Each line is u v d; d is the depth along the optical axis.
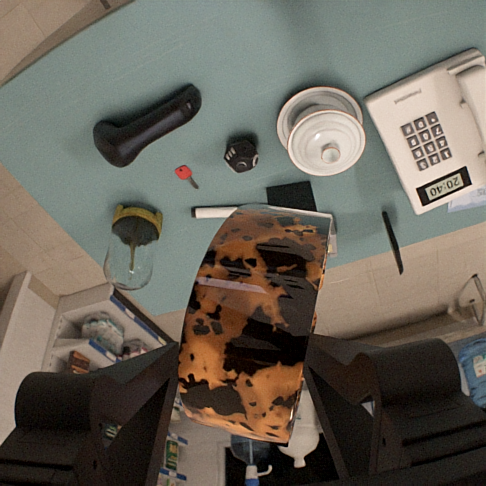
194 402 0.135
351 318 2.639
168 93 0.513
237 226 0.148
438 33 0.439
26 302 2.108
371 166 0.612
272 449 2.629
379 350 0.082
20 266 2.160
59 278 2.249
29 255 2.089
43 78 0.478
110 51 0.460
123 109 0.527
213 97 0.521
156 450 0.111
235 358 0.124
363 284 2.353
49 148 0.567
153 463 0.107
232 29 0.448
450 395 0.073
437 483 0.051
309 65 0.486
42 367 2.053
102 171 0.607
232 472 2.624
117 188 0.634
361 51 0.468
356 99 0.523
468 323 2.529
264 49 0.469
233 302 0.127
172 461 2.441
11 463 0.063
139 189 0.638
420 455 0.059
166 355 0.133
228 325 0.126
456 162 0.532
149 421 0.117
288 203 0.606
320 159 0.506
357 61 0.479
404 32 0.443
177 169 0.608
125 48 0.459
